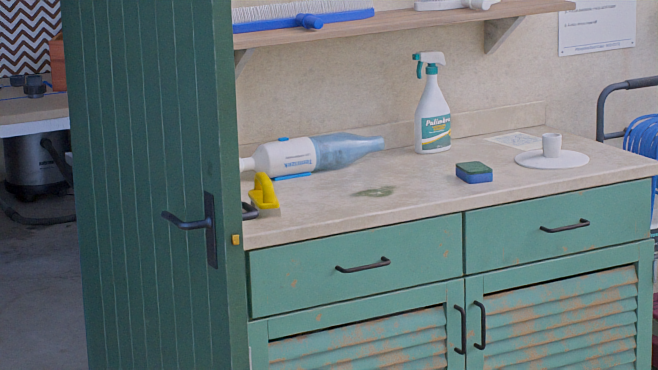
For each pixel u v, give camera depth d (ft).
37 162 22.329
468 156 12.737
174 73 9.628
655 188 13.375
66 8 12.029
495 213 11.720
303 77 12.603
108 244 11.473
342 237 11.127
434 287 11.603
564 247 12.111
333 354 11.345
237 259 9.354
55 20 20.168
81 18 11.223
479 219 11.662
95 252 11.816
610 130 14.233
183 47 9.415
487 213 11.685
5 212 21.838
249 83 12.386
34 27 20.063
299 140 12.258
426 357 11.768
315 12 12.518
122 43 10.462
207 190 9.415
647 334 12.726
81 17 11.220
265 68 12.422
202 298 9.792
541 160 12.382
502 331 12.034
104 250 11.591
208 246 9.503
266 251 10.858
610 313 12.493
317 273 11.097
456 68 13.282
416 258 11.473
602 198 12.178
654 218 13.958
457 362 11.868
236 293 9.405
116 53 10.612
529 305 12.080
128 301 11.240
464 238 11.664
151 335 10.865
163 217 9.630
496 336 12.002
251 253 10.805
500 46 13.444
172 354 10.507
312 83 12.655
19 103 18.391
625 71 14.156
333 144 12.798
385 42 12.891
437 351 11.762
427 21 12.270
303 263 11.023
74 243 20.481
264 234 10.801
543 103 13.714
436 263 11.569
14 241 20.666
